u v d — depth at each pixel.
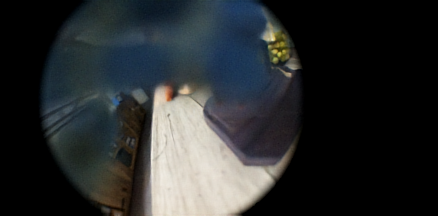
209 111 0.118
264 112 0.063
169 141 0.144
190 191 0.059
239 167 0.054
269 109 0.061
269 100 0.065
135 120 2.113
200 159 0.088
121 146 1.326
